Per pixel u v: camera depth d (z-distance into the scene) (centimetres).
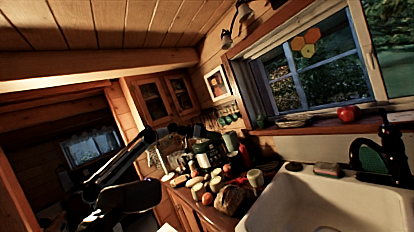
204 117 155.2
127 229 218.2
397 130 47.6
